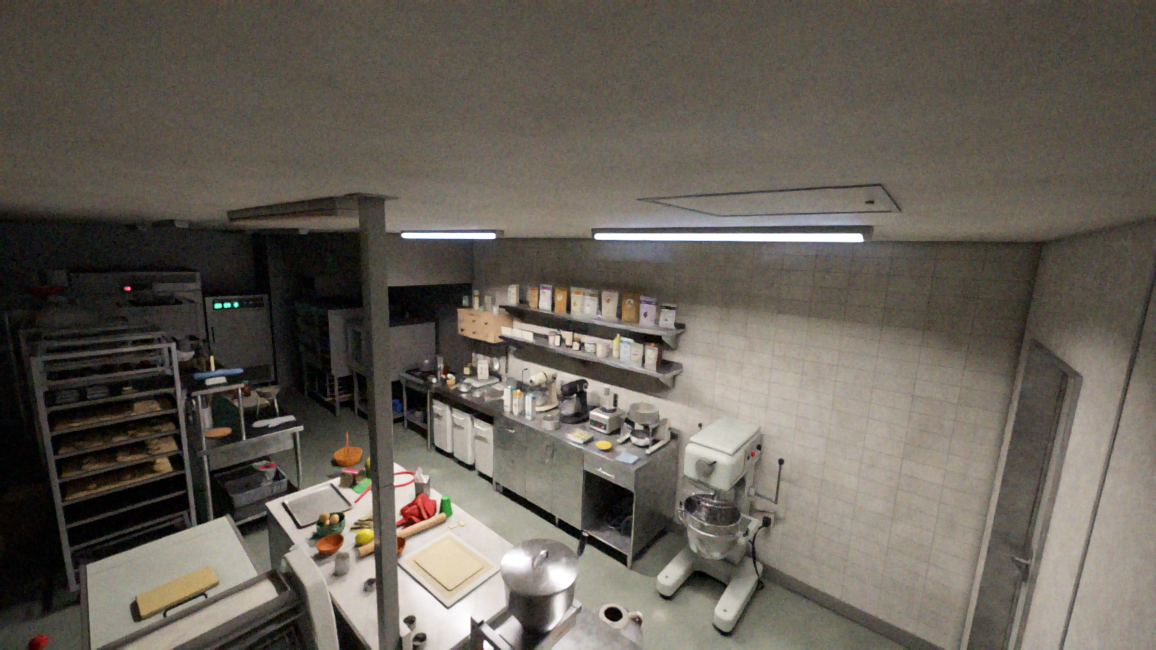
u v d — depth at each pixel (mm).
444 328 5713
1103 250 1302
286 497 2564
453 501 4023
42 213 2794
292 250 6042
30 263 5411
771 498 2982
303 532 2260
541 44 265
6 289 5297
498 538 2266
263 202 1428
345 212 1203
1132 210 902
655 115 393
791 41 251
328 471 4475
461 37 260
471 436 4482
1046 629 1247
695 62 283
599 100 360
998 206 912
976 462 2370
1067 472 1290
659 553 3420
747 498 3068
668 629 2729
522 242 4568
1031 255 2157
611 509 3746
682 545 3524
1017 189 704
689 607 2905
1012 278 2208
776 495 2950
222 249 6832
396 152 588
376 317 1153
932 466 2498
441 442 4842
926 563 2562
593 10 226
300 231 3890
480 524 2376
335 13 238
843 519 2829
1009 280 2216
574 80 319
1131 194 714
